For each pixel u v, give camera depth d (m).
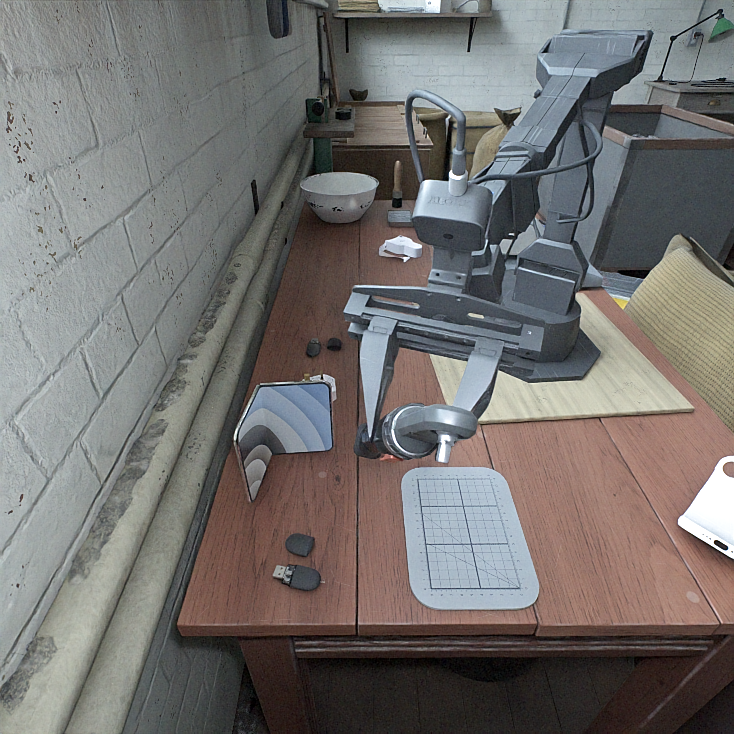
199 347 0.671
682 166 2.112
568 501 0.569
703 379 1.150
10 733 0.310
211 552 0.516
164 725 0.667
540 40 3.856
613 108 2.837
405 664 1.114
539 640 0.568
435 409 0.237
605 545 0.521
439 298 0.355
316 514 0.555
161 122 0.666
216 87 0.921
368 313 0.370
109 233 0.527
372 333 0.348
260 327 1.310
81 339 0.474
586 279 0.984
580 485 0.588
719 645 0.561
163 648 0.665
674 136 2.745
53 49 0.433
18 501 0.386
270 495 0.577
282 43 1.700
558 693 1.066
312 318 0.915
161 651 0.658
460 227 0.299
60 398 0.440
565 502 0.568
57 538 0.435
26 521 0.395
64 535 0.445
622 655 0.586
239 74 1.096
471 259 0.359
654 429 0.666
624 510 0.558
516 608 0.463
